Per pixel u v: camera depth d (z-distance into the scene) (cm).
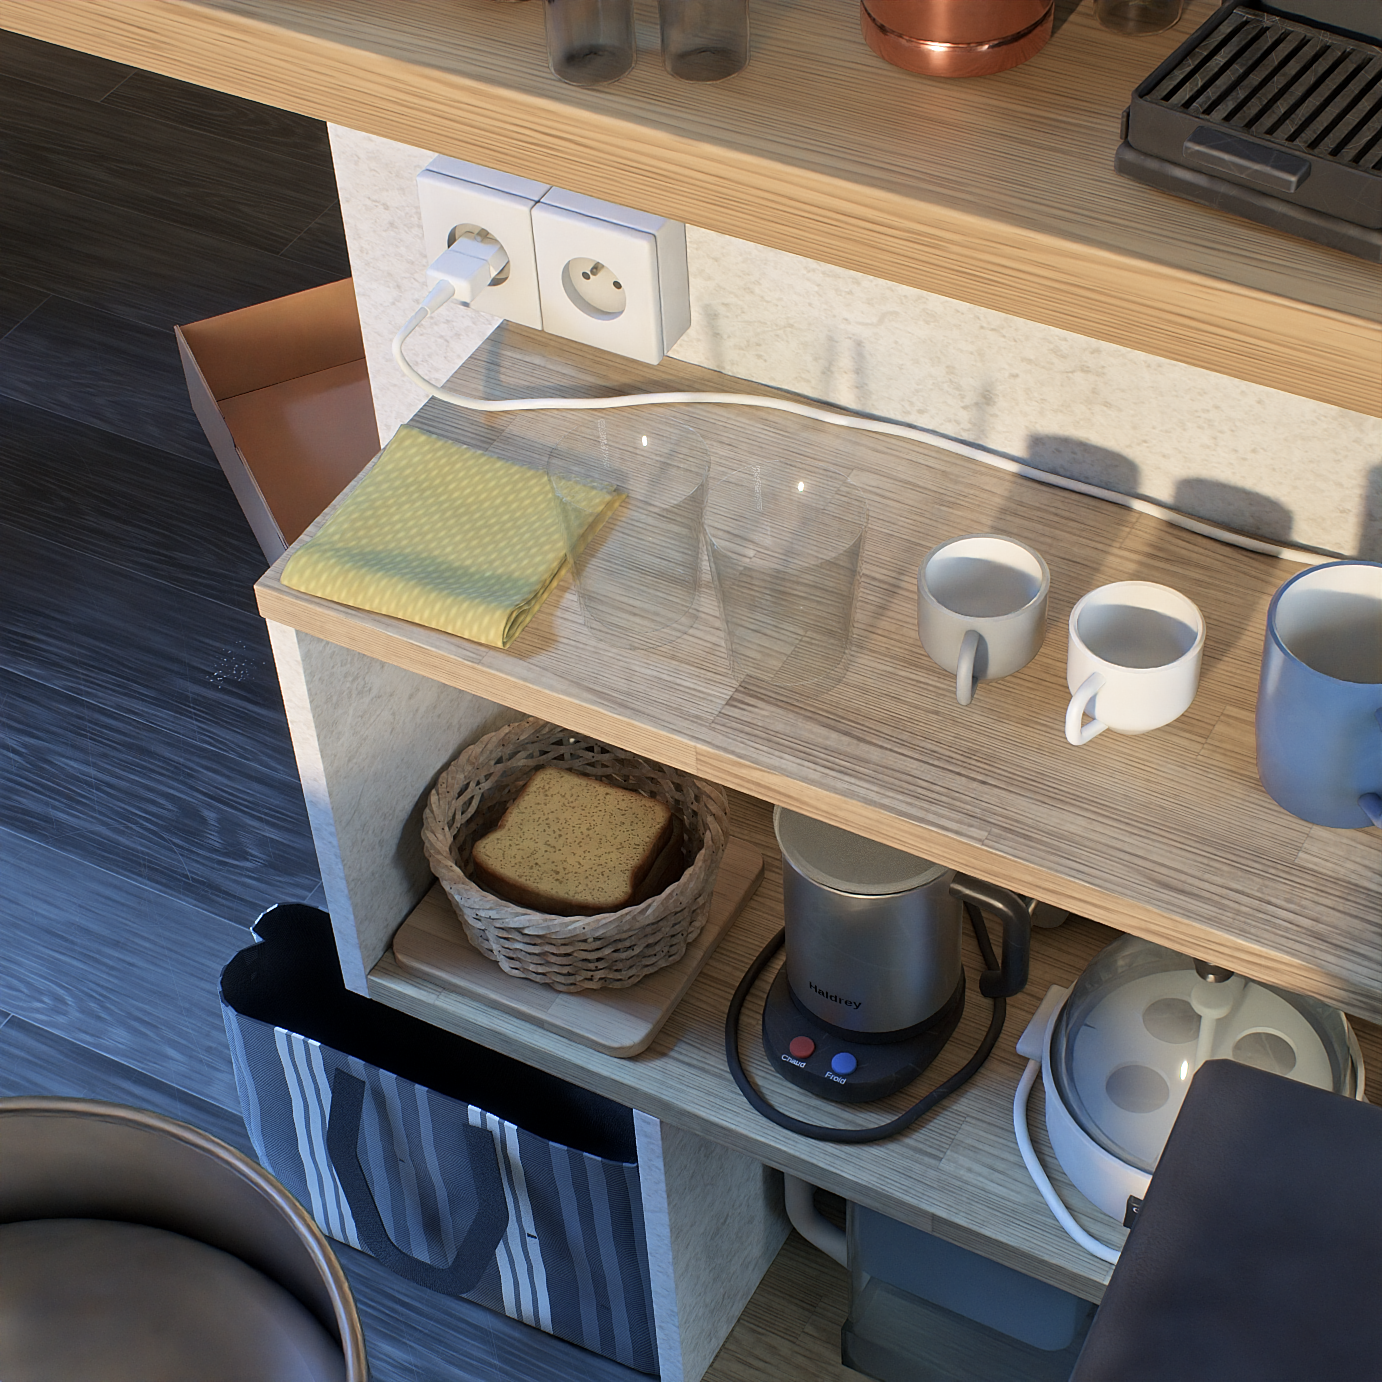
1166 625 130.3
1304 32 102.3
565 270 146.9
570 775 162.6
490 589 138.3
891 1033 153.1
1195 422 137.1
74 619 248.3
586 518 141.9
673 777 162.6
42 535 256.6
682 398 149.0
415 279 158.5
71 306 281.3
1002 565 133.1
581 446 147.2
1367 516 135.7
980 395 143.0
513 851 158.6
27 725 239.1
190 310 280.0
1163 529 140.3
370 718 152.4
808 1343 179.8
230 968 187.1
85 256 287.3
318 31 112.6
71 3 118.0
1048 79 107.6
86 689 241.9
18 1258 135.6
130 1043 213.9
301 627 141.0
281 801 231.3
